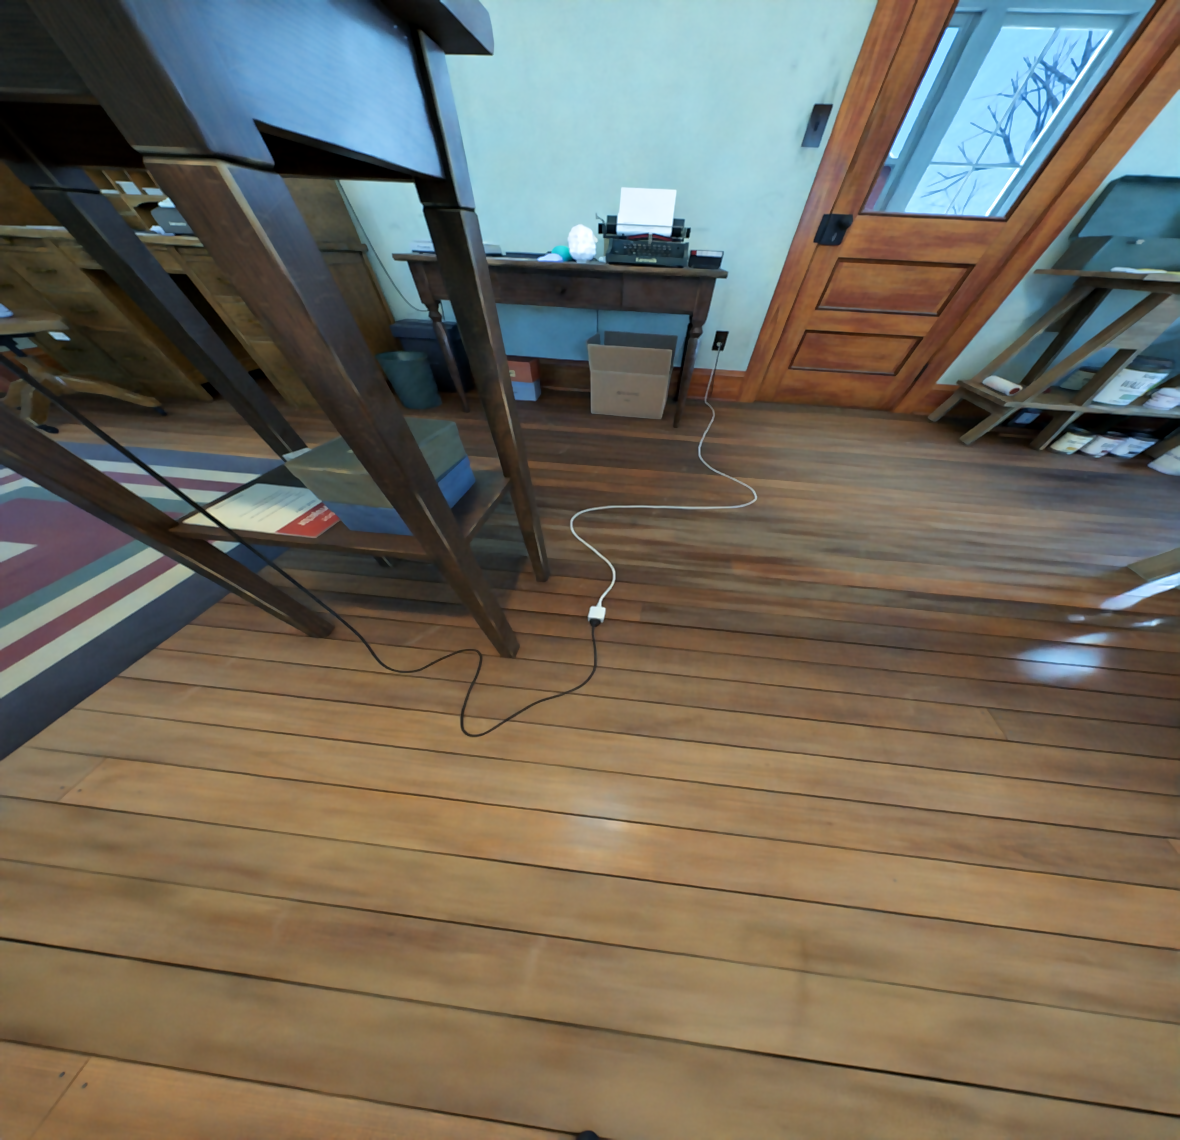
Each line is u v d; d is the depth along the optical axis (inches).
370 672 30.03
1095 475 65.20
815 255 65.69
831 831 22.90
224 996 17.03
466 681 29.75
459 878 20.52
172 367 70.06
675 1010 17.24
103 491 17.45
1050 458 70.35
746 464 62.97
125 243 16.76
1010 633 36.00
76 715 26.48
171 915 18.97
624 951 18.63
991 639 35.32
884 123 52.62
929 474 62.81
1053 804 24.56
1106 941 19.63
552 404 82.96
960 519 51.96
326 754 25.15
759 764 25.76
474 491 24.50
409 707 27.90
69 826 21.60
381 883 20.23
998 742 27.64
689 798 23.98
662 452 65.38
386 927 18.95
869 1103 15.54
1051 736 28.16
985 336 73.57
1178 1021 17.59
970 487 59.69
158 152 6.77
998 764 26.41
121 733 25.66
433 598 36.51
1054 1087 16.03
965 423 84.25
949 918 20.06
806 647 33.71
